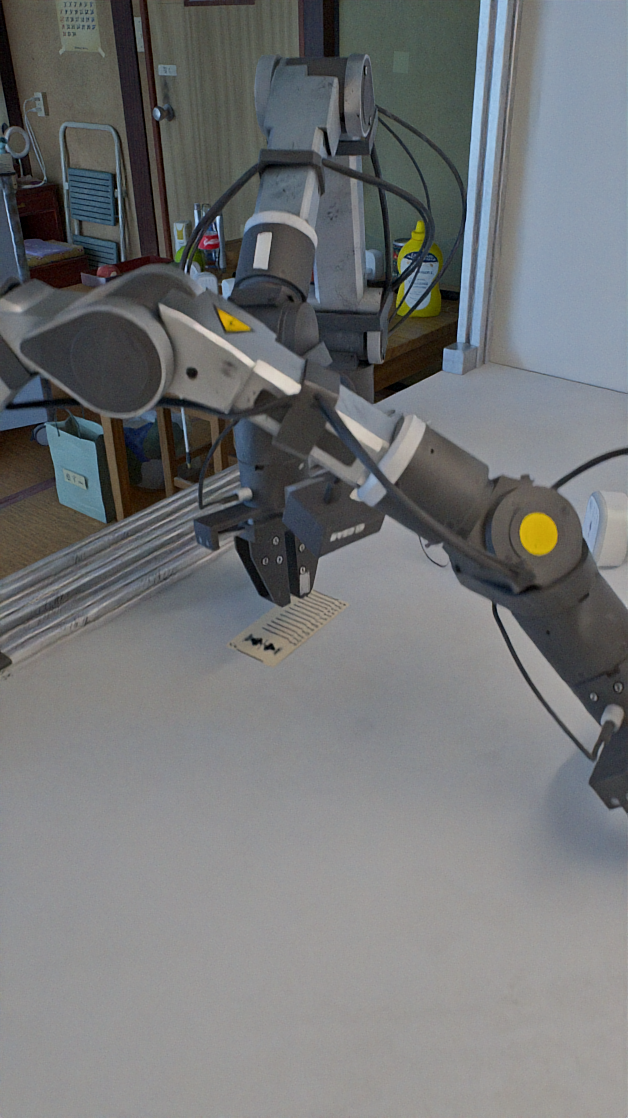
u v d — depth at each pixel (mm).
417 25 2732
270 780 614
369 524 661
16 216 2626
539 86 1128
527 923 515
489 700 682
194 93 3376
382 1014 469
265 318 633
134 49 3461
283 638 752
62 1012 473
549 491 500
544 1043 455
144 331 451
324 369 508
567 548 500
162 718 670
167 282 505
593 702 521
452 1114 426
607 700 514
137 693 696
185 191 3628
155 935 511
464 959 496
